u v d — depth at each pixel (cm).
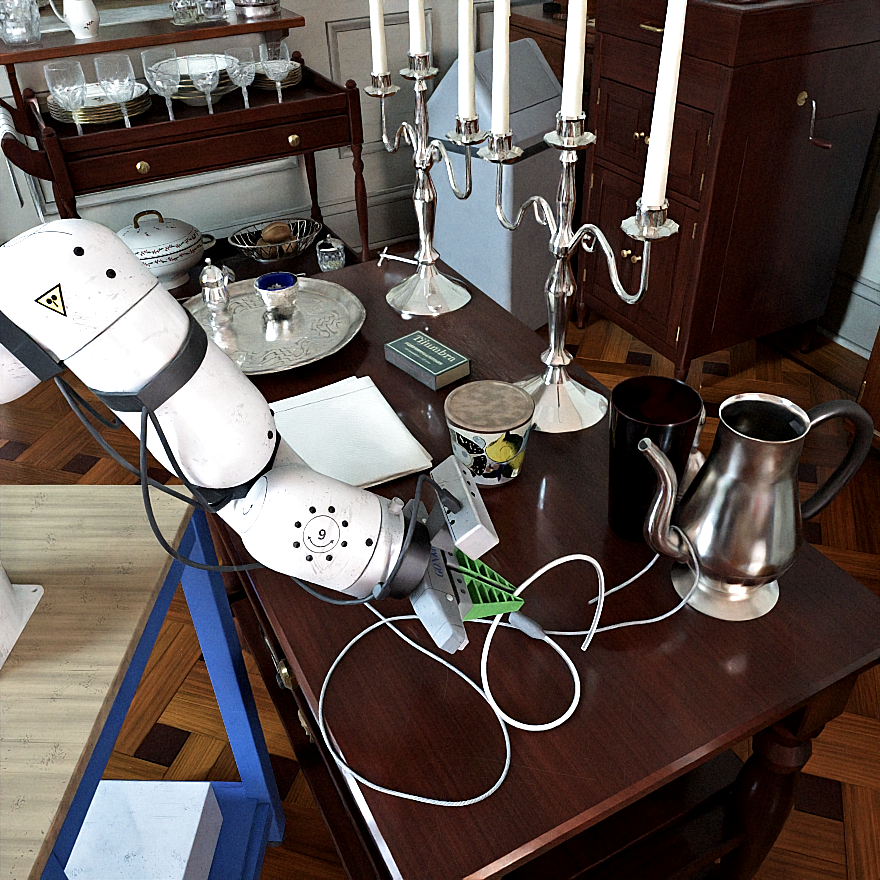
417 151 117.6
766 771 91.4
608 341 269.6
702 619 77.5
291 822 142.4
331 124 223.1
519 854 60.7
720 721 68.8
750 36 185.0
